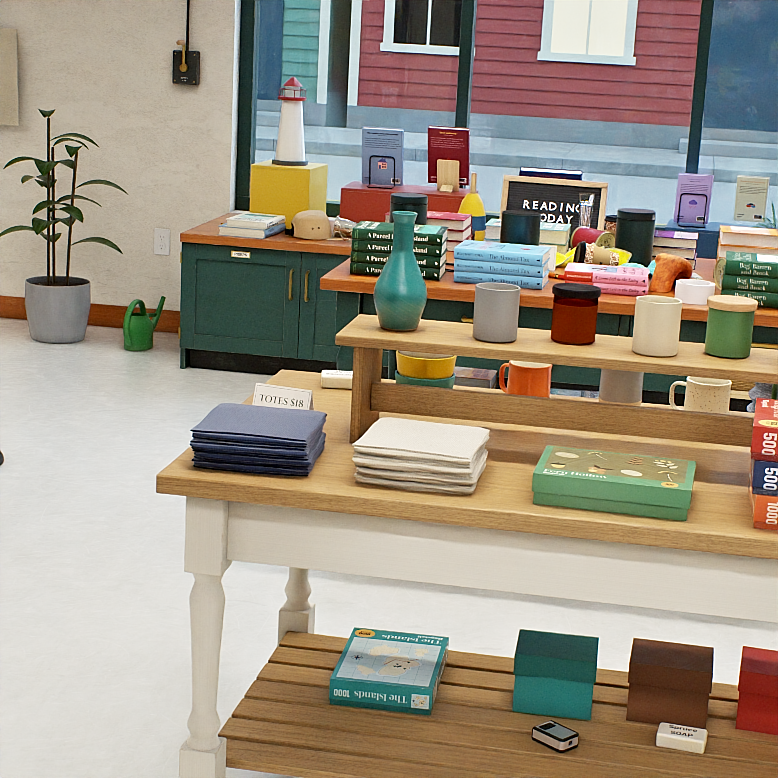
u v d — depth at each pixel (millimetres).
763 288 4215
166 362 6679
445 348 2745
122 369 6519
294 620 3361
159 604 4070
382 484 2577
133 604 4061
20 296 7353
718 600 2529
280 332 6457
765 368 2685
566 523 2481
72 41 7050
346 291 4329
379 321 2841
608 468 2570
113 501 4858
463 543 2585
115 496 4906
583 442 2910
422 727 2949
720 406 3000
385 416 3018
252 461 2610
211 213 7104
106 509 4781
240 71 7030
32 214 6737
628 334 4278
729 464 2817
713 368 2669
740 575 2514
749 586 2515
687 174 6365
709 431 2785
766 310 4191
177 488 2586
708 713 3073
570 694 3012
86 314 6959
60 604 4038
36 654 3733
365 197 6537
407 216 2789
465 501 2531
